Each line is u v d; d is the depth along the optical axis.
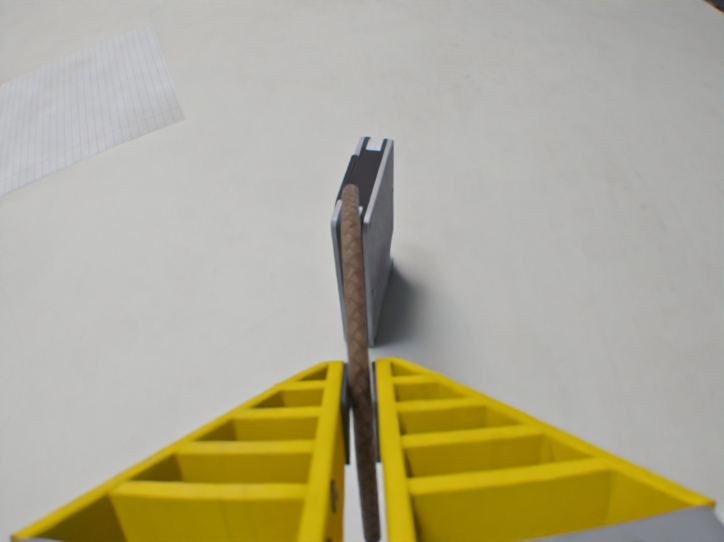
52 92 0.445
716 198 0.340
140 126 0.397
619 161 0.361
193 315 0.290
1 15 0.603
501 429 0.083
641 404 0.252
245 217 0.333
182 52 0.467
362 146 0.235
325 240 0.320
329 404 0.097
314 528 0.060
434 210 0.333
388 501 0.065
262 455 0.080
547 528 0.070
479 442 0.080
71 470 0.235
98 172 0.366
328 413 0.093
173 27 0.503
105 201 0.347
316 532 0.059
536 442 0.081
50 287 0.304
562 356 0.270
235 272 0.307
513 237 0.319
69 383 0.264
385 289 0.289
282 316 0.289
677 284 0.295
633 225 0.324
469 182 0.347
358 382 0.113
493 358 0.271
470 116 0.390
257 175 0.356
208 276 0.306
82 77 0.456
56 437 0.245
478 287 0.297
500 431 0.082
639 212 0.331
